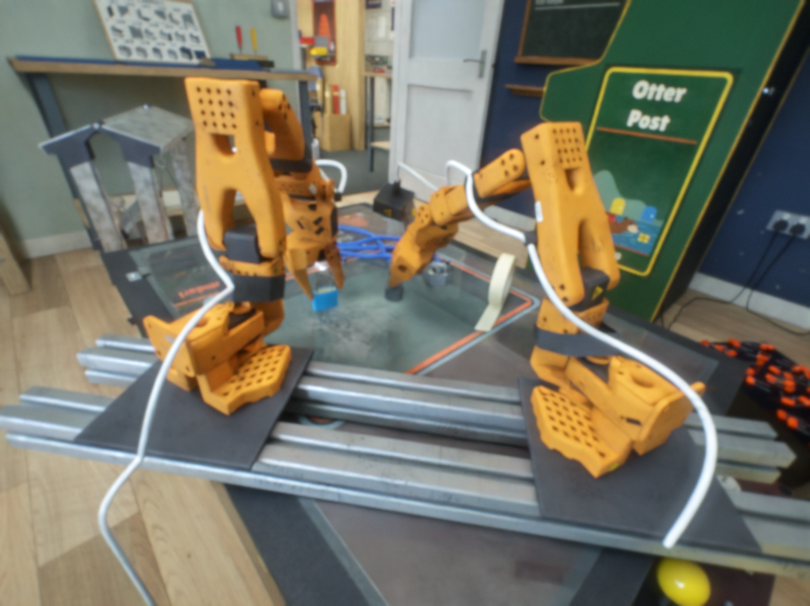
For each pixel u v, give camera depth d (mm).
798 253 1789
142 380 362
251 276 349
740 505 295
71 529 892
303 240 488
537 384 389
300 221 466
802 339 1763
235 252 353
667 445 332
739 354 1050
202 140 306
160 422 322
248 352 378
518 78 2498
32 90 1717
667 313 1896
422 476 300
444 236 485
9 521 899
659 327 589
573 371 335
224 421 327
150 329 311
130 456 328
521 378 395
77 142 903
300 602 264
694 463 318
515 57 2385
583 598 275
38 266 1934
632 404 282
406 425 384
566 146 303
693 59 1350
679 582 291
